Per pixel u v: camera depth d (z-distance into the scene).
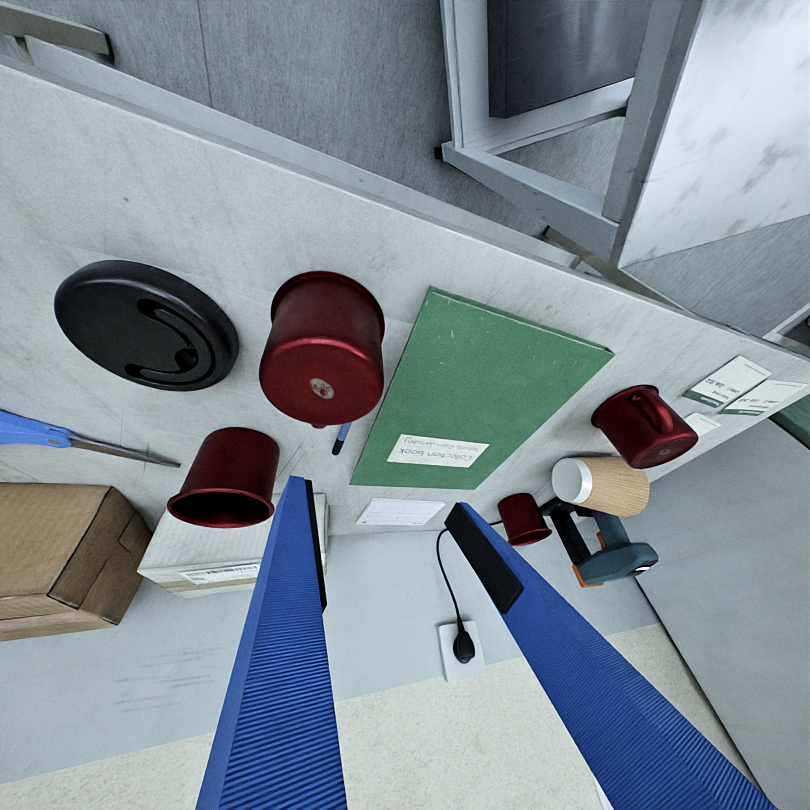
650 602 0.739
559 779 0.457
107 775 0.334
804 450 0.515
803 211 0.251
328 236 0.187
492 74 0.541
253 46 0.618
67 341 0.210
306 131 0.727
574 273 0.242
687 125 0.192
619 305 0.266
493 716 0.483
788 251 1.222
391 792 0.393
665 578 0.690
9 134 0.135
